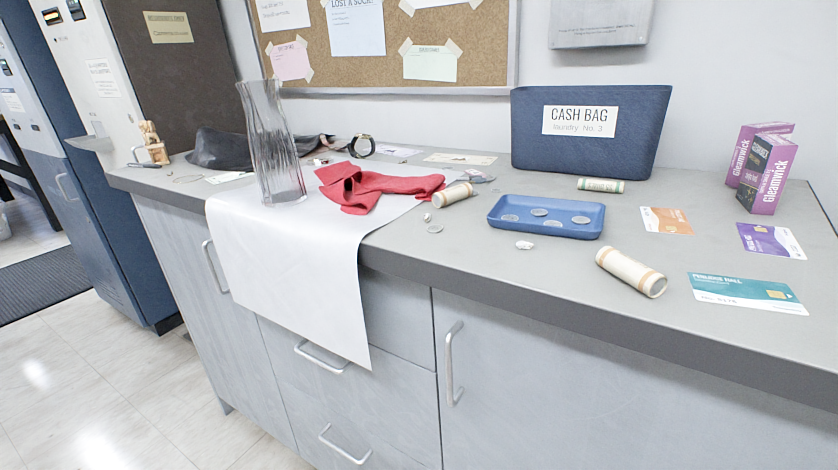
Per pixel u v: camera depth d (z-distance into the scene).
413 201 0.661
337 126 1.206
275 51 1.196
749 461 0.389
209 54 1.252
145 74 1.119
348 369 0.723
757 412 0.365
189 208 0.803
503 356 0.519
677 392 0.402
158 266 1.768
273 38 1.181
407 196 0.685
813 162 0.641
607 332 0.385
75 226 1.712
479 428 0.611
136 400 1.507
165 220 0.979
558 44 0.742
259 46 1.226
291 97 1.268
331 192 0.694
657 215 0.549
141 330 1.899
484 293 0.453
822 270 0.408
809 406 0.339
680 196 0.605
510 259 0.472
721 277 0.408
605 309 0.377
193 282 1.047
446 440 0.677
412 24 0.913
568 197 0.633
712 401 0.385
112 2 1.026
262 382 1.064
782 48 0.608
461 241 0.522
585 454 0.508
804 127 0.630
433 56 0.915
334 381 0.822
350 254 0.548
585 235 0.492
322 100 1.197
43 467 1.280
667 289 0.397
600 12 0.685
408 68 0.964
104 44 1.054
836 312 0.350
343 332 0.632
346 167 0.842
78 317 2.036
